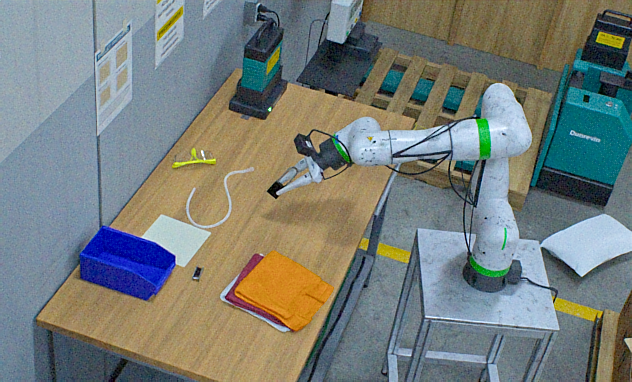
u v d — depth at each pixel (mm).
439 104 5229
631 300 3807
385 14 6047
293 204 3199
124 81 2799
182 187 3192
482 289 3162
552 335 3096
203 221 3074
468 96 5332
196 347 2664
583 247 4429
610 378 3725
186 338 2685
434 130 2822
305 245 3049
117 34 2656
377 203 3278
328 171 3364
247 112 3550
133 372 3440
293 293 2857
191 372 2598
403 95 5252
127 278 2743
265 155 3388
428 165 4807
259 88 3500
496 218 3079
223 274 2900
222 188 3215
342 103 3710
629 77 4765
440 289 3150
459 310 3085
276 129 3519
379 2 6010
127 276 2738
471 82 5452
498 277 3142
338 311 3808
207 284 2859
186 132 3432
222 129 3475
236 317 2771
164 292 2810
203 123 3488
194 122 3486
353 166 3406
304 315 2791
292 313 2785
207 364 2623
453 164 4814
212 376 2593
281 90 3656
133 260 2891
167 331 2696
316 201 3227
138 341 2654
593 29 4812
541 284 3233
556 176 4827
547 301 3172
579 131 4658
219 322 2747
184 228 3036
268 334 2736
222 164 3316
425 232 3364
